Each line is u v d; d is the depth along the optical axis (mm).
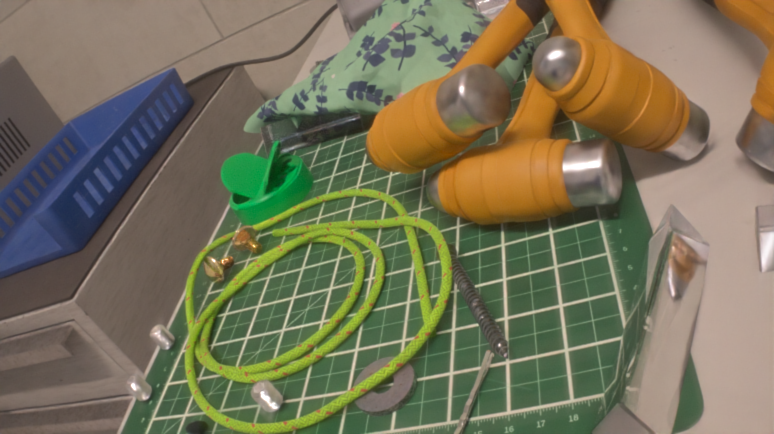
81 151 958
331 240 374
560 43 252
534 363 242
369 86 433
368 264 345
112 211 686
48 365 640
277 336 330
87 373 635
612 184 269
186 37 1030
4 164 852
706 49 367
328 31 790
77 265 608
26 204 878
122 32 1035
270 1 973
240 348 336
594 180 266
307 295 347
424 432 239
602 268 265
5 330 608
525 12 370
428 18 438
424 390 257
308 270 367
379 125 322
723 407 191
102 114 927
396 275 326
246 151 931
